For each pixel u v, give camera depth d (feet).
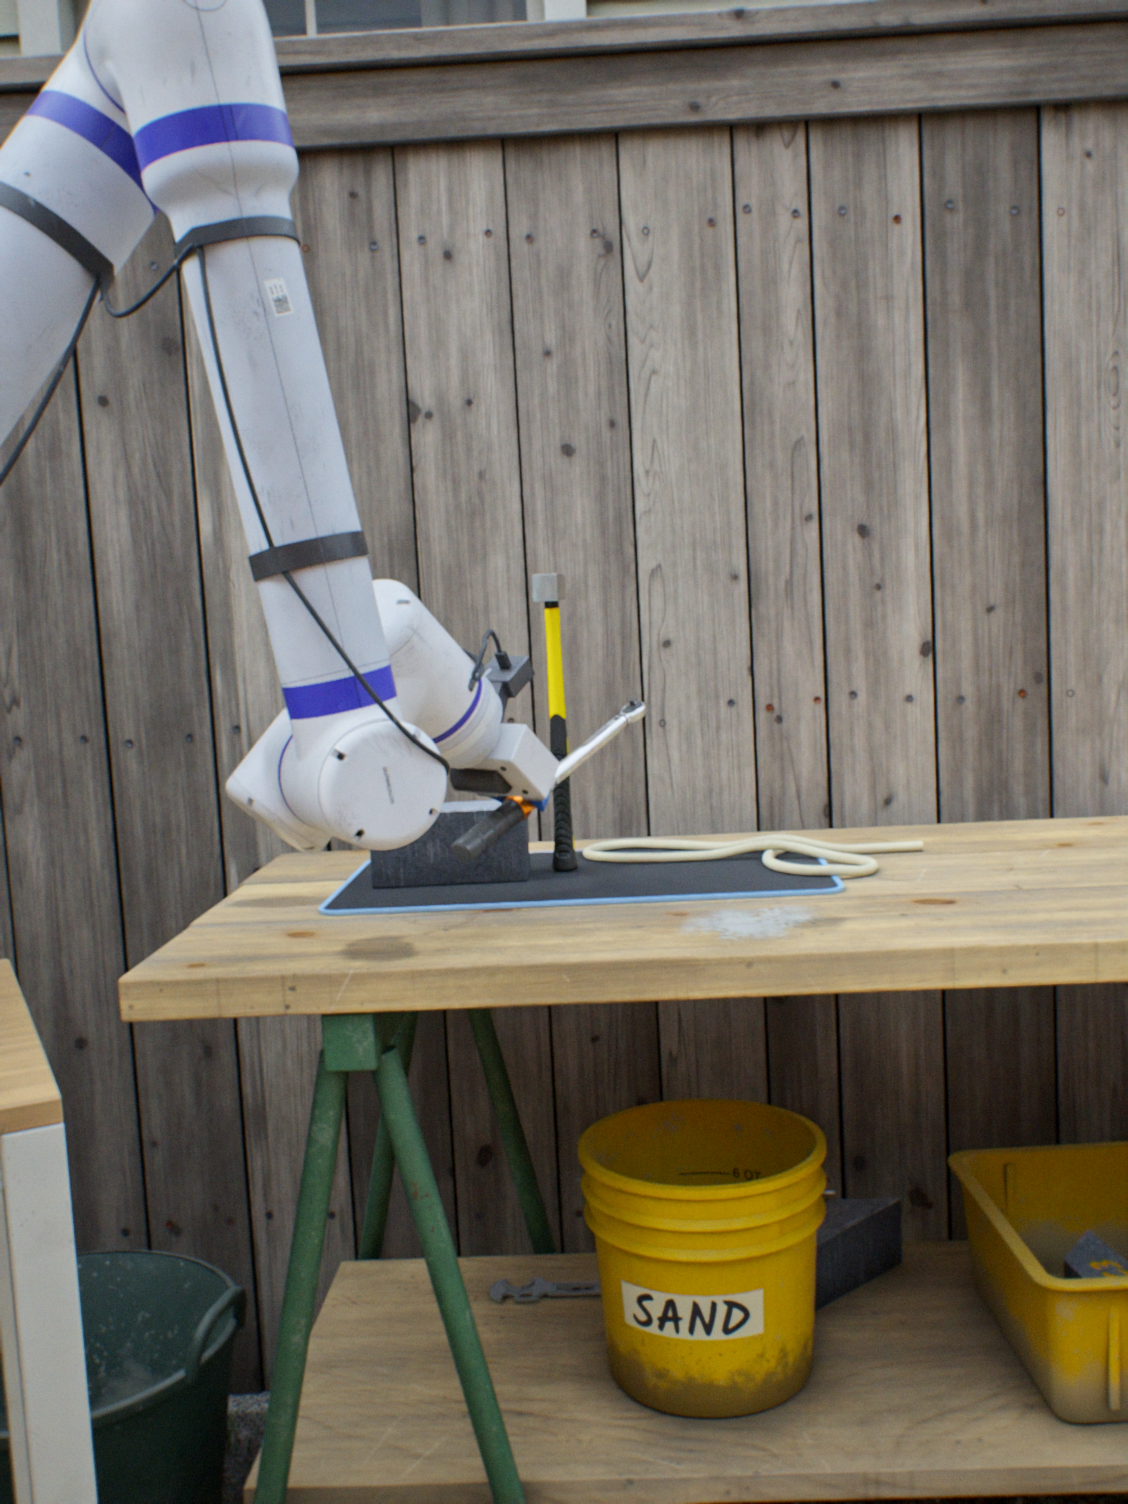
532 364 5.881
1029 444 5.844
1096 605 5.896
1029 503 5.867
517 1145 5.787
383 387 5.905
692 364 5.854
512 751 4.365
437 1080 6.189
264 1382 6.358
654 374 5.862
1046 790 5.980
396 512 5.954
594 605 5.967
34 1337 2.623
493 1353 5.007
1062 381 5.811
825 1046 6.118
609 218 5.809
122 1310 5.957
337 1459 4.420
